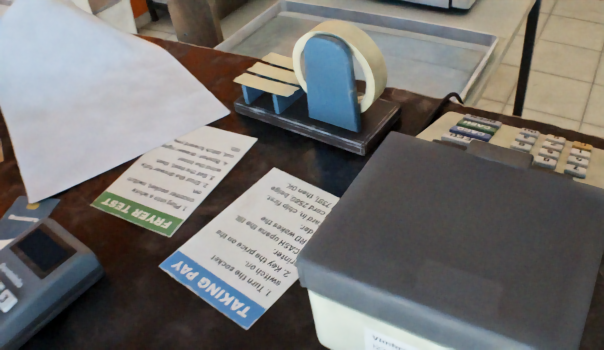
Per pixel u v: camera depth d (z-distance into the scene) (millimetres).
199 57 699
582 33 2585
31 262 401
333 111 515
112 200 500
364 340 317
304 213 463
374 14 1001
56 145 578
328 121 528
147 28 3103
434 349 282
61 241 416
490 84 2304
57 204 504
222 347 371
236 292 406
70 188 521
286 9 1098
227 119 583
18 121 622
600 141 497
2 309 368
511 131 455
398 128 541
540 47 2510
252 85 555
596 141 497
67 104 643
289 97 556
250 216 467
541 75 2324
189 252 441
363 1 1118
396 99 580
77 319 399
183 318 393
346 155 517
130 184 515
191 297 407
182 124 582
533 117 2101
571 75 2305
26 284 386
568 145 436
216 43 990
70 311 405
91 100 644
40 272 392
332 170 503
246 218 465
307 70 499
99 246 457
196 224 466
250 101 571
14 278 391
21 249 412
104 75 680
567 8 2807
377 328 299
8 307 369
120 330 389
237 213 471
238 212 472
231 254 436
